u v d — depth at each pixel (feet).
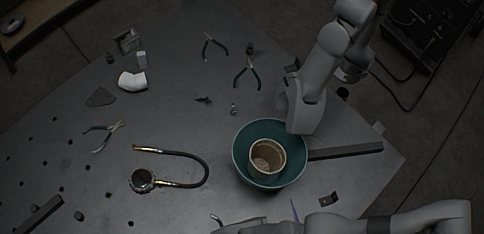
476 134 6.923
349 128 3.503
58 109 3.370
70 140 3.250
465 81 7.575
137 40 3.647
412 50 7.089
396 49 7.757
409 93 7.229
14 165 3.060
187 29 3.911
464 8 5.374
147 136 3.317
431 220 1.528
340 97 3.705
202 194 3.115
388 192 6.208
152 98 3.497
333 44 2.277
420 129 6.852
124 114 3.399
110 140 3.270
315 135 3.442
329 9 8.119
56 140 3.221
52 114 3.341
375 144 3.350
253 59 3.784
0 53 6.104
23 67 6.868
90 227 2.891
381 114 6.932
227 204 3.092
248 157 3.246
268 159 3.221
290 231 2.031
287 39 7.581
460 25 5.467
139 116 3.401
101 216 2.946
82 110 3.386
